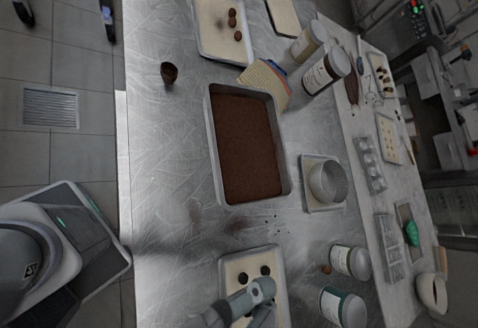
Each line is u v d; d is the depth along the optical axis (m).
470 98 2.054
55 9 1.078
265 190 0.457
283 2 0.698
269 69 0.544
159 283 0.334
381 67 1.051
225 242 0.411
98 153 1.049
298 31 0.711
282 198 0.436
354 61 0.932
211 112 0.384
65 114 1.007
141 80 0.388
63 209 0.585
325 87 0.630
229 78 0.507
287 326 0.440
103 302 0.939
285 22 0.679
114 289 0.970
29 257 0.373
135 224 0.333
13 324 0.480
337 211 0.631
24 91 0.944
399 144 0.974
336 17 2.975
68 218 0.567
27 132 0.919
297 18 0.726
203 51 0.477
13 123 0.901
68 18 1.102
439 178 2.495
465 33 2.225
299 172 0.574
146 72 0.396
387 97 1.035
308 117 0.651
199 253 0.379
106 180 1.043
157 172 0.369
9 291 0.075
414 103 2.685
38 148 0.928
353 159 0.748
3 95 0.902
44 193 0.781
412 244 0.831
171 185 0.377
